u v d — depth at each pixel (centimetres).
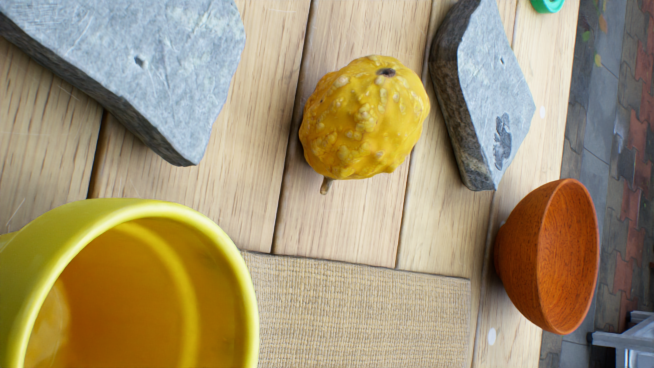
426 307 58.2
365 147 43.8
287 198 47.4
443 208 60.9
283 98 46.8
